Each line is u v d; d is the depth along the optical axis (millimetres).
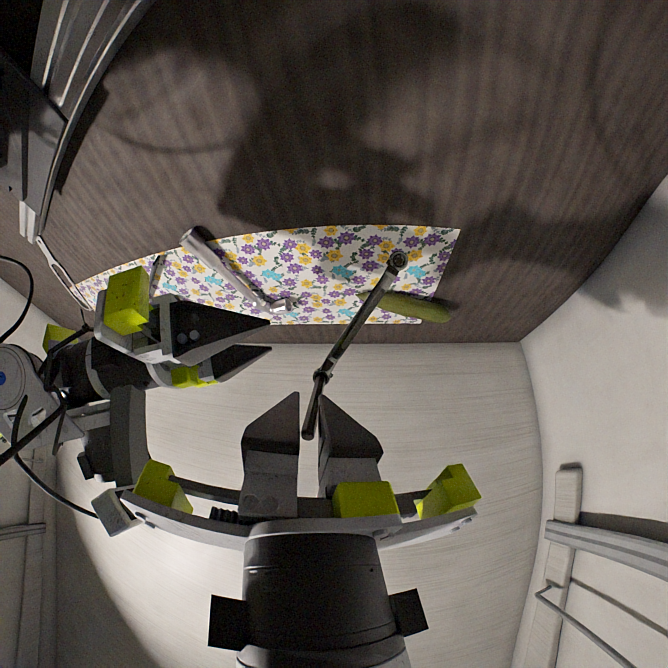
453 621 187
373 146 162
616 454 153
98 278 297
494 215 210
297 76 101
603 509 130
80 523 249
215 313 120
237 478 411
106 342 75
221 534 54
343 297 378
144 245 251
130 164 135
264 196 211
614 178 90
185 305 112
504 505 333
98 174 123
